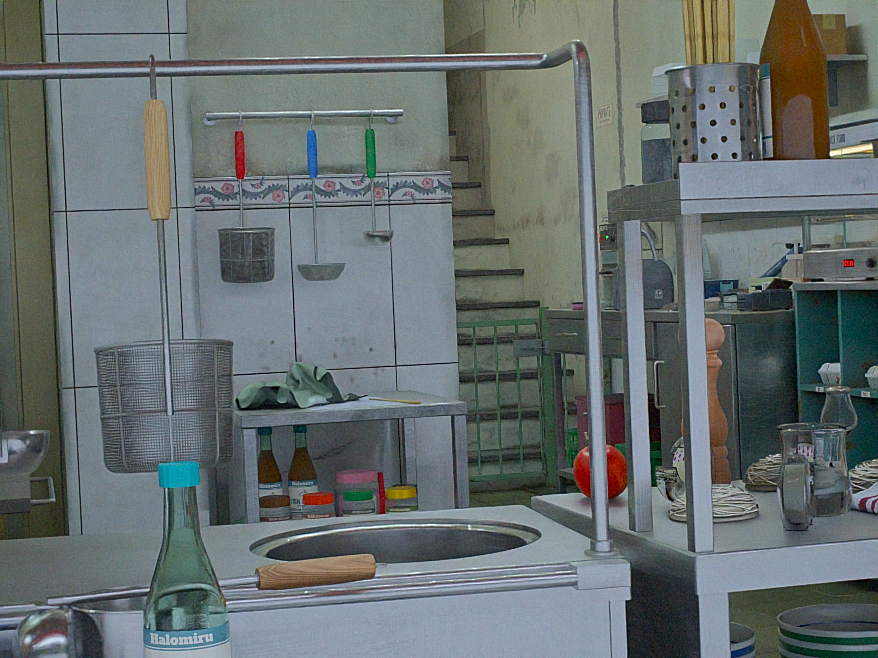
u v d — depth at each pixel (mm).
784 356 5630
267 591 1553
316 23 4191
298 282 4188
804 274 5544
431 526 1925
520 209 9424
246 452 3631
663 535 1743
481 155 10091
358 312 4228
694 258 1620
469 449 8318
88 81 3884
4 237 4034
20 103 4024
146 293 3924
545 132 8953
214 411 1748
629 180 7844
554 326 7276
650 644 1752
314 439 4204
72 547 1834
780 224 6397
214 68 1675
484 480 8019
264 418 3636
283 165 4174
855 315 5287
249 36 4148
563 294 8802
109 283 3902
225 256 4035
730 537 1711
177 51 3935
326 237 4204
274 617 1555
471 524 1917
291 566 1478
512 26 9403
